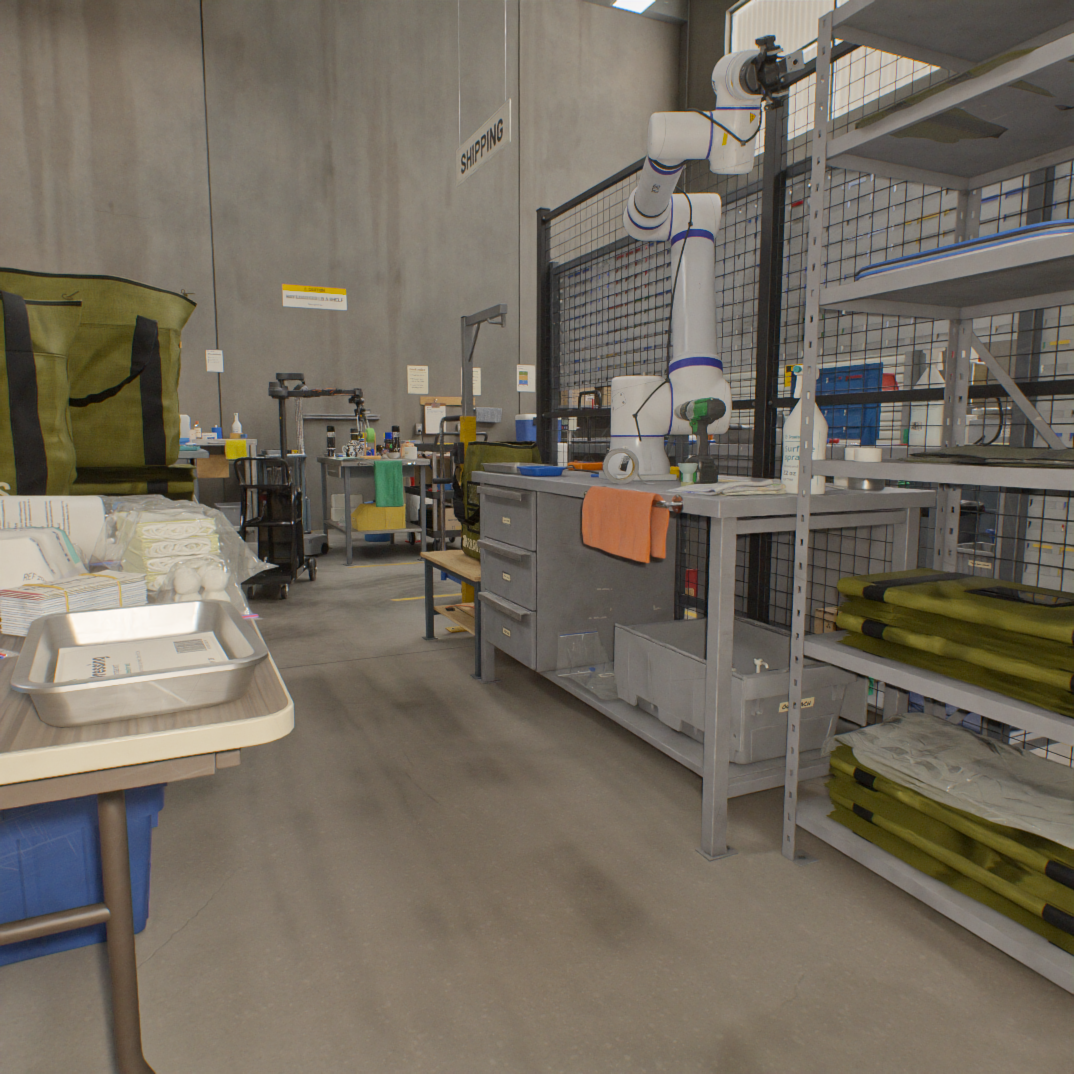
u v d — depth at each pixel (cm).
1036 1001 129.6
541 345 381.4
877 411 206.1
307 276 747.6
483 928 148.8
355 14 738.8
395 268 781.2
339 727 251.4
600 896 159.1
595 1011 127.4
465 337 360.2
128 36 666.0
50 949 140.8
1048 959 121.9
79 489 201.6
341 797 202.7
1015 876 131.3
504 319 324.6
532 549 251.1
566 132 839.9
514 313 838.8
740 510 162.7
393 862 171.8
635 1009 127.8
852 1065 116.4
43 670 57.6
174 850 176.9
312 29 724.8
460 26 780.6
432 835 183.4
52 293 198.9
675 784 210.2
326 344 762.0
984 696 130.0
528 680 299.6
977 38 160.5
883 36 159.6
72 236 665.7
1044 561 176.2
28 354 170.8
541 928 148.8
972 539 394.2
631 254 324.3
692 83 868.5
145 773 54.3
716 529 165.4
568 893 160.2
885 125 140.8
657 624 226.0
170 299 215.1
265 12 707.1
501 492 262.6
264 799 201.6
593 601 262.4
